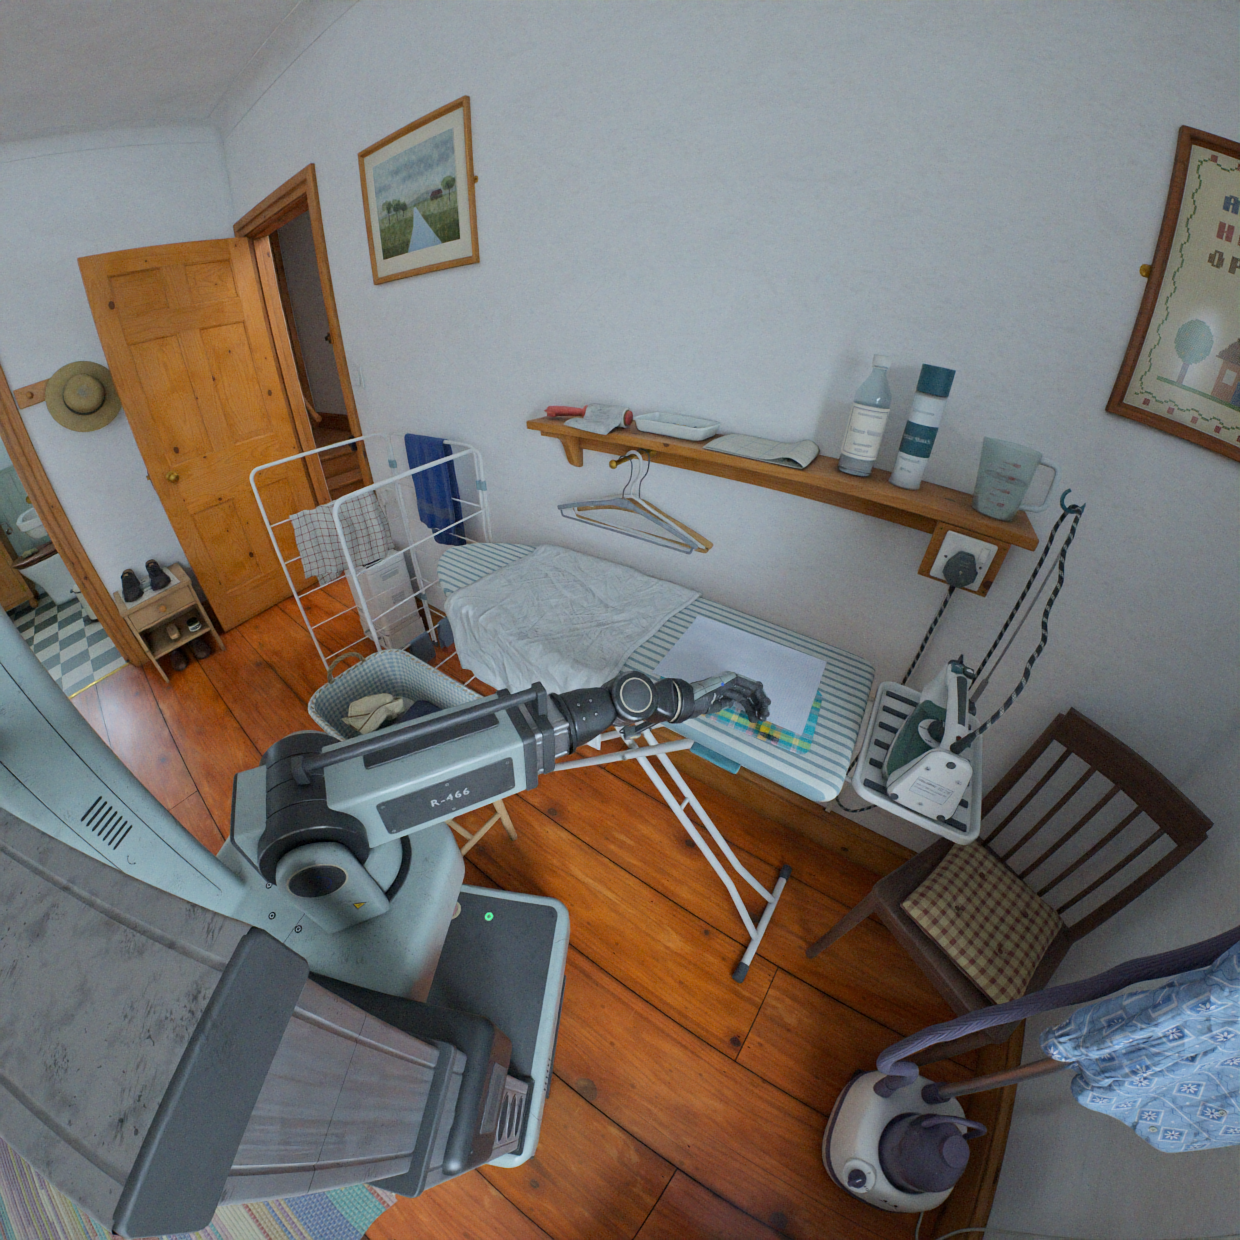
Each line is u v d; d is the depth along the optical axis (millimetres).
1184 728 609
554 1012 866
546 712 541
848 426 737
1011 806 944
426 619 2343
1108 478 564
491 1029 398
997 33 317
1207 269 319
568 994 1086
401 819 467
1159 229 341
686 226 783
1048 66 307
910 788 563
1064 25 253
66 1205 471
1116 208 368
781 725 715
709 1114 851
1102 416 530
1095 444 557
